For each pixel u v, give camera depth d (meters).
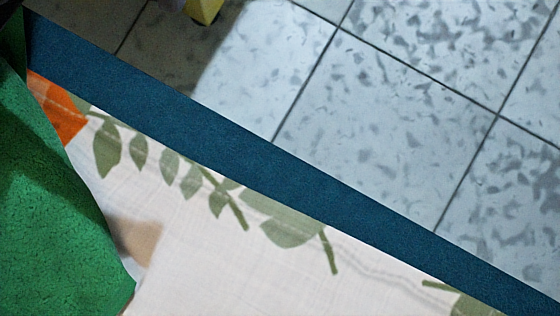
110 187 0.353
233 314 0.346
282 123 1.104
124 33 1.120
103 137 0.356
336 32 1.120
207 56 1.115
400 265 0.348
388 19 1.119
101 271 0.339
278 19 1.121
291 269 0.348
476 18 1.119
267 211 0.352
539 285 1.073
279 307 0.346
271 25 1.120
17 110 0.338
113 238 0.351
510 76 1.108
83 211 0.339
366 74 1.110
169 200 0.352
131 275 0.349
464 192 1.089
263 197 0.352
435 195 1.089
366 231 0.351
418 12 1.120
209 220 0.351
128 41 1.118
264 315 0.346
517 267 1.076
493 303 0.347
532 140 1.097
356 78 1.109
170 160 0.355
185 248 0.350
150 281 0.348
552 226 1.083
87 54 0.362
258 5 1.124
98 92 0.359
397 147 1.097
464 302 0.346
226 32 1.119
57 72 0.361
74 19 1.123
